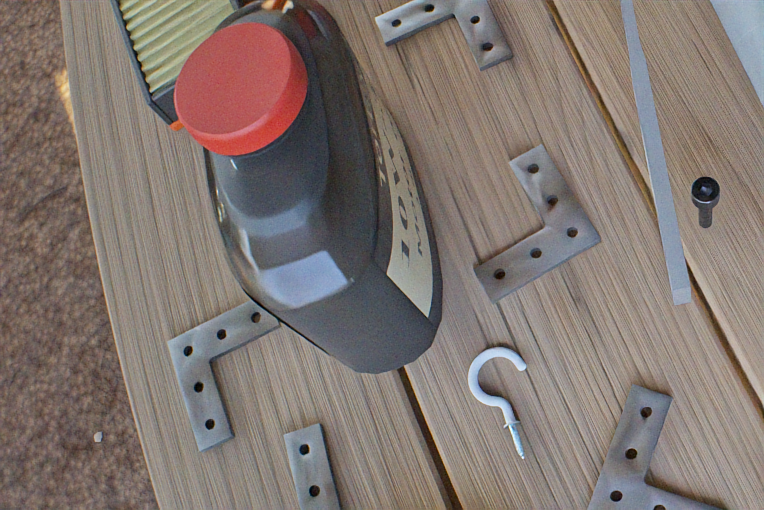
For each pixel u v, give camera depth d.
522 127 0.470
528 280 0.437
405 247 0.373
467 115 0.471
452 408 0.416
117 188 0.446
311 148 0.321
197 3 0.457
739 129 0.475
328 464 0.398
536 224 0.451
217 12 0.454
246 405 0.409
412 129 0.467
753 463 0.414
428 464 0.406
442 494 0.402
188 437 0.401
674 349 0.432
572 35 0.494
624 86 0.482
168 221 0.441
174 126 0.455
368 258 0.334
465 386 0.420
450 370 0.422
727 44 0.494
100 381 1.261
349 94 0.349
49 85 1.449
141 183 0.448
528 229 0.450
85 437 1.227
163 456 0.397
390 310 0.367
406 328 0.390
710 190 0.425
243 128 0.297
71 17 0.486
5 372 1.252
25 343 1.273
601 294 0.440
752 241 0.453
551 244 0.443
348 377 0.418
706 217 0.442
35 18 1.501
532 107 0.475
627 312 0.437
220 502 0.391
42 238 1.340
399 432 0.410
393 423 0.411
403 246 0.371
